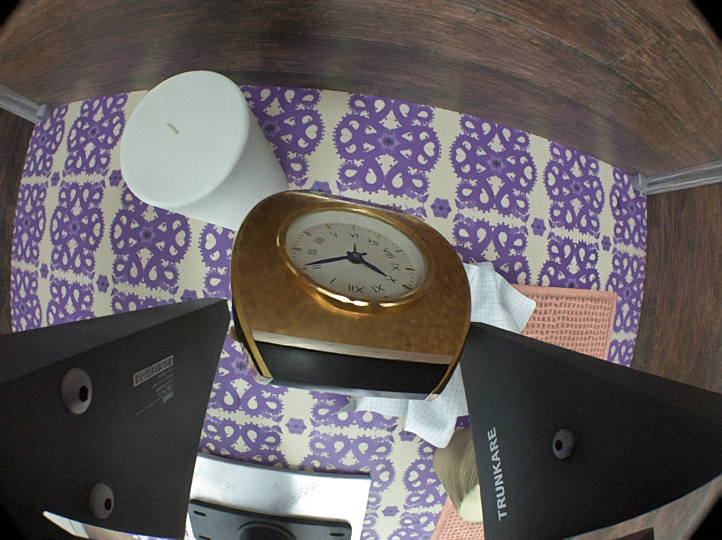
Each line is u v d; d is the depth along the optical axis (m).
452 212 0.297
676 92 0.131
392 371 0.082
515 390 0.069
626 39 0.115
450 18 0.160
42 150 0.258
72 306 0.269
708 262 0.208
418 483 0.302
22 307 0.260
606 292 0.312
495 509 0.062
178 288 0.279
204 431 0.284
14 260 0.257
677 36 0.081
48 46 0.137
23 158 0.250
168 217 0.277
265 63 0.239
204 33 0.187
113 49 0.181
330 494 0.285
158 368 0.052
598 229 0.311
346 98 0.287
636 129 0.212
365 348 0.083
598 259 0.312
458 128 0.295
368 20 0.176
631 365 0.320
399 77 0.248
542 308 0.304
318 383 0.076
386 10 0.163
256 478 0.279
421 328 0.091
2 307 0.239
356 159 0.289
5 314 0.245
